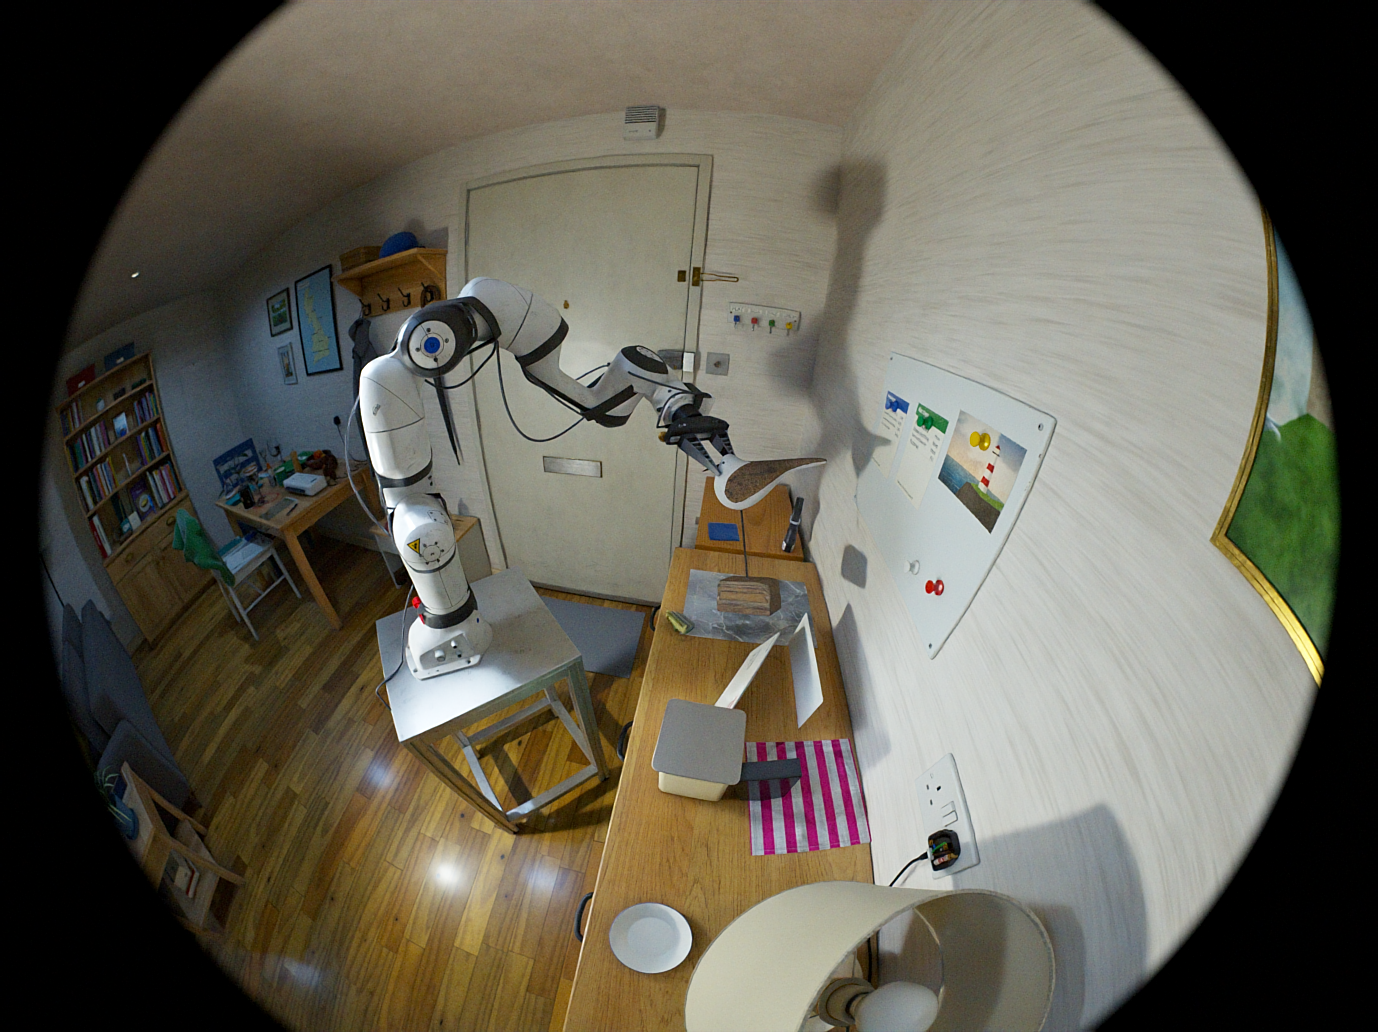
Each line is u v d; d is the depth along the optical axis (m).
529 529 1.857
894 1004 0.075
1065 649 0.212
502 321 0.494
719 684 0.696
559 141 0.922
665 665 0.728
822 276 1.131
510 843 0.911
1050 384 0.253
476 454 1.643
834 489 0.974
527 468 1.671
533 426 1.557
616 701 1.508
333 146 0.507
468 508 1.837
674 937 0.298
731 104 0.788
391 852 0.727
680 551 1.065
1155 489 0.135
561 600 2.000
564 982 0.515
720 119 0.856
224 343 1.331
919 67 0.295
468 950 0.524
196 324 0.965
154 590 0.759
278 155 0.345
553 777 1.169
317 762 0.885
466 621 0.694
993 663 0.306
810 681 0.616
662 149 0.939
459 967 0.456
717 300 1.226
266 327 1.300
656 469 1.605
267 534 1.991
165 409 0.871
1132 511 0.159
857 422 0.836
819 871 0.385
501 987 0.441
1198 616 0.084
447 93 0.518
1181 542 0.108
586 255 1.171
